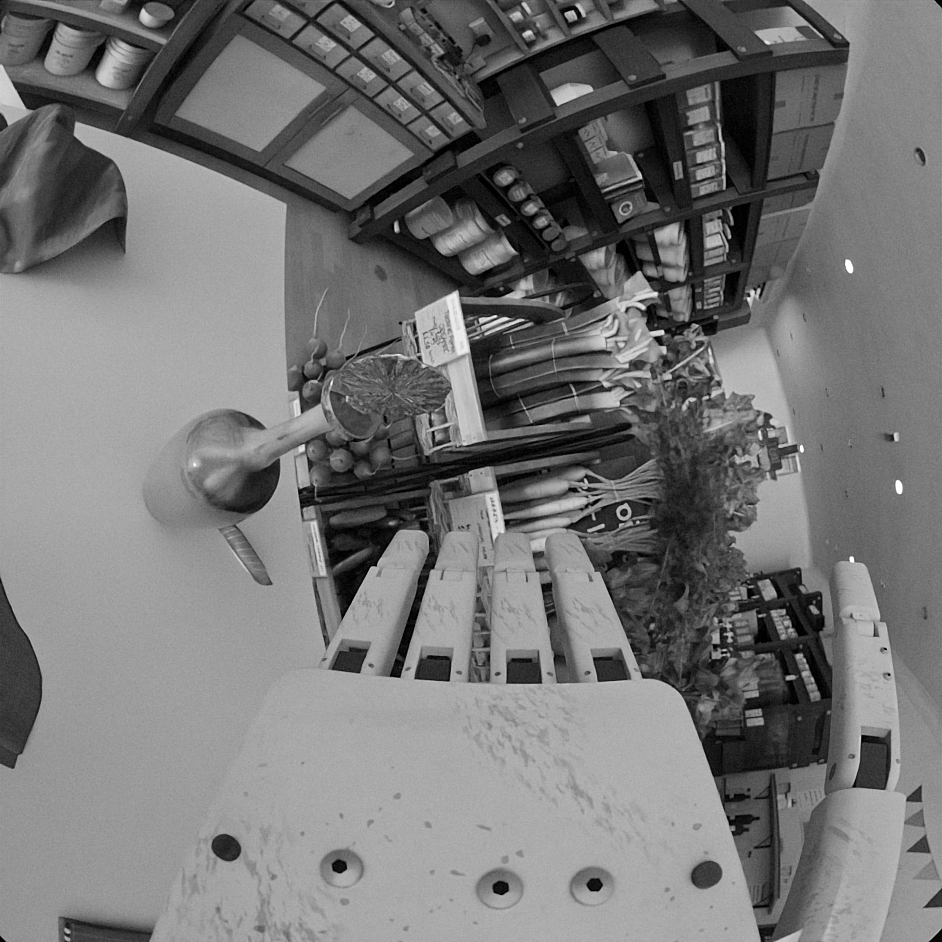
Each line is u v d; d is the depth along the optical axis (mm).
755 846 1392
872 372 2477
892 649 2387
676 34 1106
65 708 226
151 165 377
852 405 3103
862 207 1694
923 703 1575
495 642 94
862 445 3029
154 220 391
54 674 229
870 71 766
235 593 436
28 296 250
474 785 50
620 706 63
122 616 312
